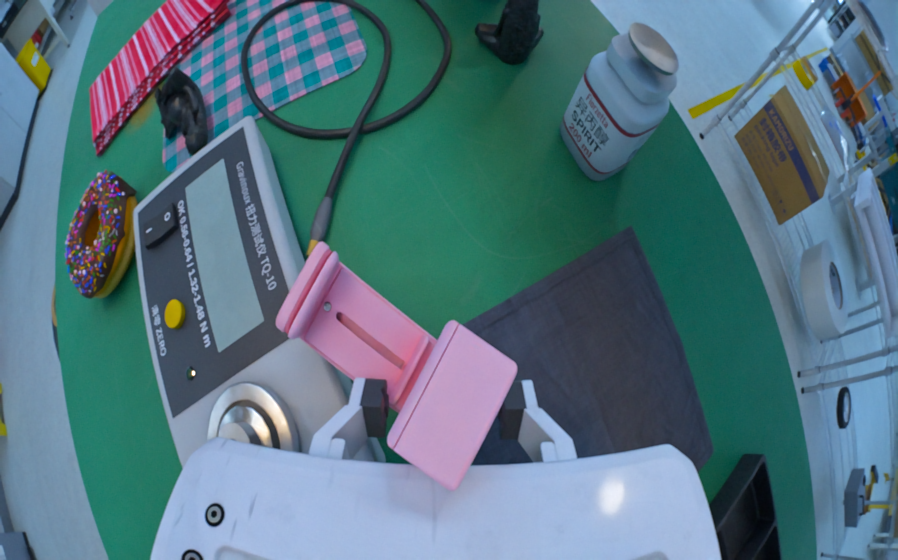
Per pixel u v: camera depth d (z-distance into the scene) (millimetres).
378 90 272
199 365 173
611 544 86
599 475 106
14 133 782
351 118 273
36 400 737
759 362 259
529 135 283
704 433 239
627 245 268
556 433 131
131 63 268
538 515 97
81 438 186
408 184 263
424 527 94
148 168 250
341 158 252
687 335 257
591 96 225
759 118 960
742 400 249
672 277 267
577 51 316
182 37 264
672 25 1494
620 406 237
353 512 96
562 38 318
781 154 921
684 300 264
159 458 199
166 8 288
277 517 91
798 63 674
